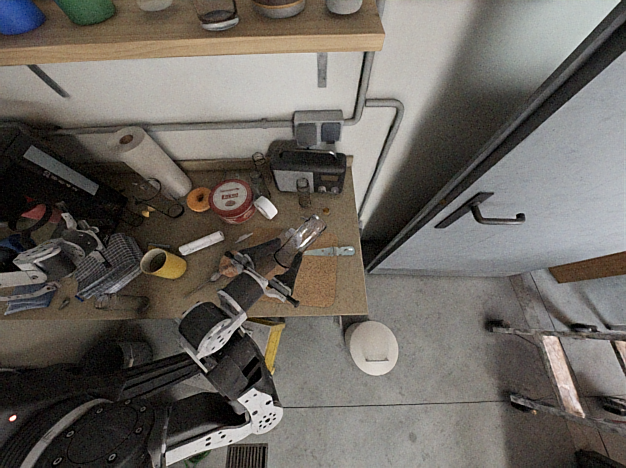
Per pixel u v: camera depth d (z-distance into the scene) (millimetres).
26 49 289
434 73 504
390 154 762
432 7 392
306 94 548
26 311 591
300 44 296
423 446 1125
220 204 652
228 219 670
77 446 234
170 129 611
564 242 807
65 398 279
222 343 280
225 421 315
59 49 291
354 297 599
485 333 1353
